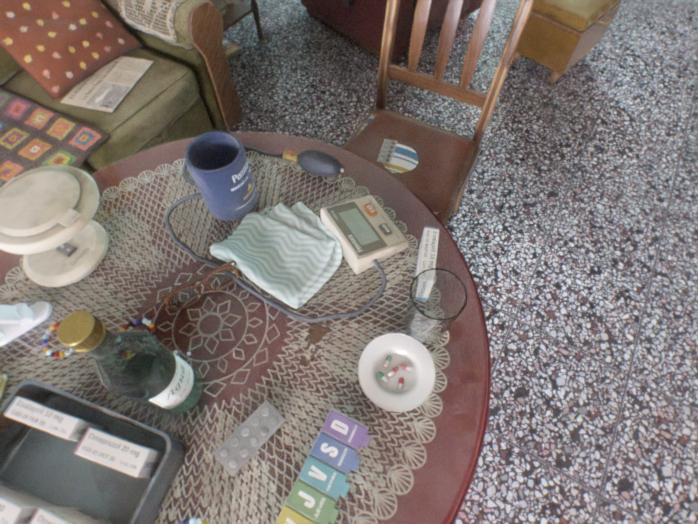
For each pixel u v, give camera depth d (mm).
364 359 614
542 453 1234
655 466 1216
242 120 1993
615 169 1835
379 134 1284
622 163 1854
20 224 479
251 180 731
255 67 2213
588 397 1319
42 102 1401
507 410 1298
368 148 1253
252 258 696
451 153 1244
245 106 2047
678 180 1803
